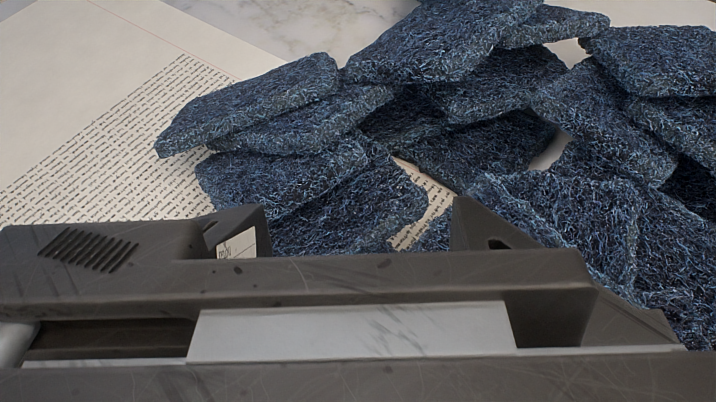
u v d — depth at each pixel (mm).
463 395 55
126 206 412
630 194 304
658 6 537
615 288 272
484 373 57
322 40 522
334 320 66
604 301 95
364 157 327
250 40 526
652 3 540
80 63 514
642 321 91
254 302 68
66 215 409
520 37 378
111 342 75
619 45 380
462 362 58
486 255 71
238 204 312
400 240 387
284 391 56
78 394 57
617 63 360
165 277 70
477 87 398
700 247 316
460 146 420
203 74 499
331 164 317
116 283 70
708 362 56
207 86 489
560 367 57
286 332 65
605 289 97
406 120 414
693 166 382
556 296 67
